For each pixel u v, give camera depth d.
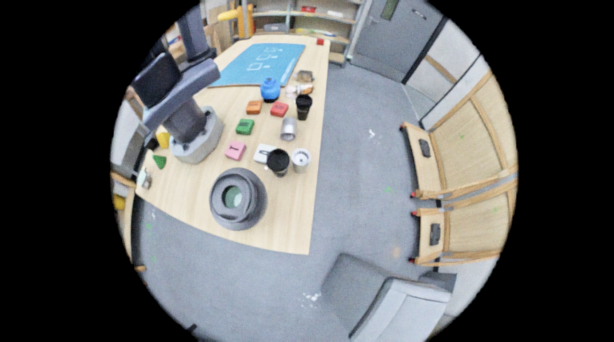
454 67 1.232
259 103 0.333
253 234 0.241
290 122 0.301
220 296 0.649
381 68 1.949
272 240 0.243
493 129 0.436
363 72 1.976
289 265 0.878
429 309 0.184
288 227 0.258
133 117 0.414
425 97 2.240
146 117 0.097
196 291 0.593
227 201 0.213
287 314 0.700
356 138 1.365
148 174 0.203
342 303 0.506
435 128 1.306
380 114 1.584
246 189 0.195
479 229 0.533
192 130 0.219
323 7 1.089
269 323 0.630
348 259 0.799
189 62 0.140
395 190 1.227
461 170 0.905
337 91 1.608
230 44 1.450
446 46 0.944
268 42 0.551
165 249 0.648
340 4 0.997
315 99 0.389
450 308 0.385
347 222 1.059
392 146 1.419
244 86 0.376
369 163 1.283
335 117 1.424
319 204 1.080
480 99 0.526
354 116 1.478
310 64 0.473
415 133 1.378
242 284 0.748
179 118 0.171
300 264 0.893
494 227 0.357
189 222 0.217
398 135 1.507
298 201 0.279
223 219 0.171
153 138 0.217
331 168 1.203
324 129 1.341
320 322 0.694
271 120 0.339
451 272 0.684
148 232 0.624
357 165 1.254
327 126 1.361
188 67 0.138
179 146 0.227
